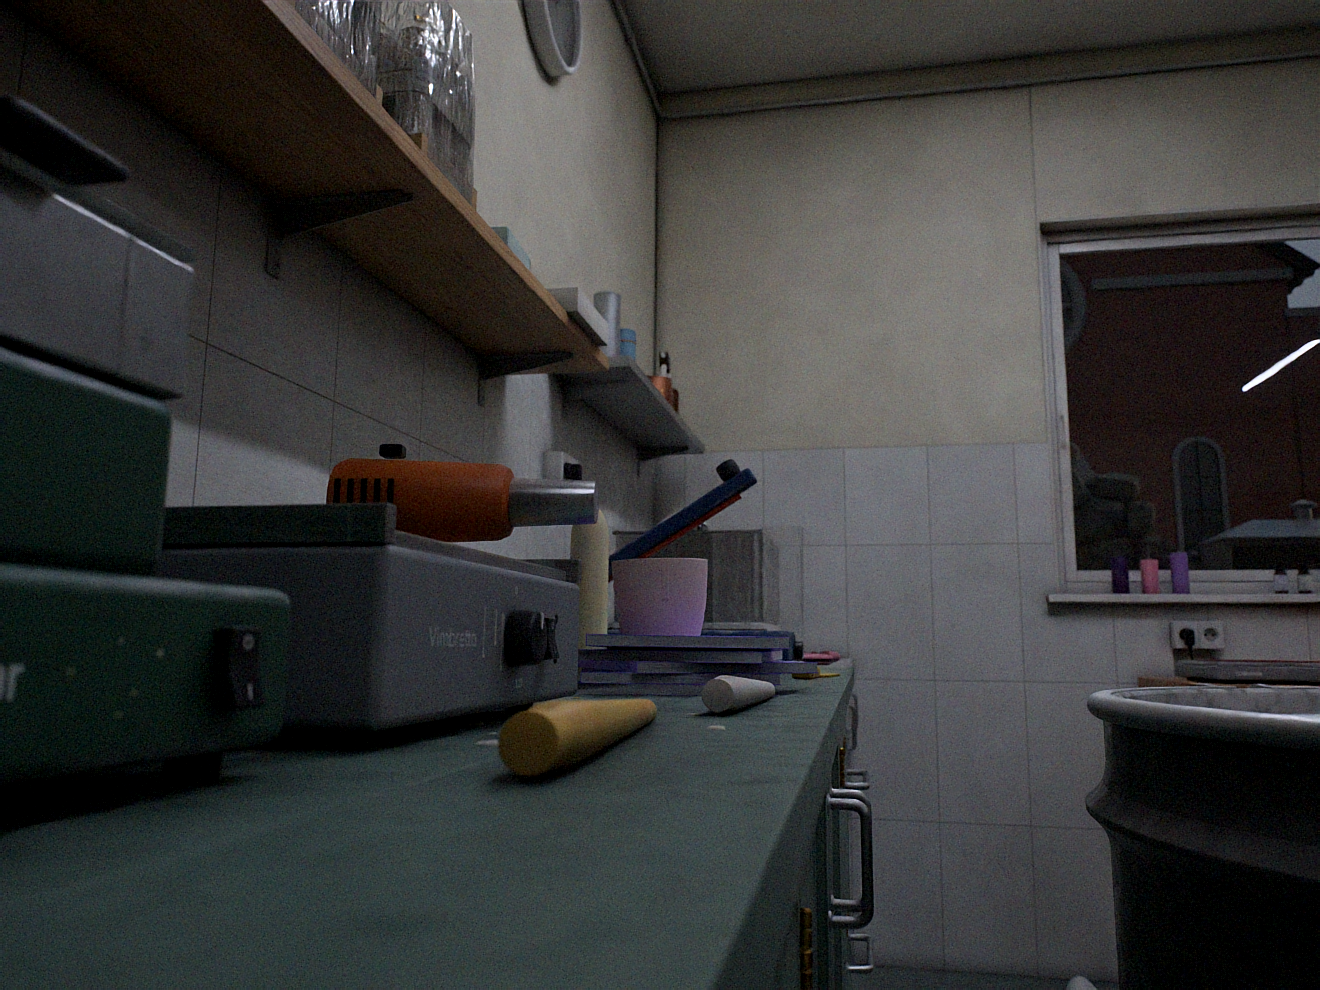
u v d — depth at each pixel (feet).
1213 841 1.872
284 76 2.876
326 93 2.964
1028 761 9.257
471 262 4.280
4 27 2.549
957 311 10.059
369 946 0.470
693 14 9.675
